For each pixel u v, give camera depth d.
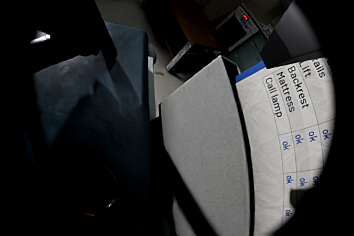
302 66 0.067
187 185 0.149
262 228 0.071
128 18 1.206
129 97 0.189
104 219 0.086
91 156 0.133
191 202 0.137
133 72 0.206
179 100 0.180
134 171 0.157
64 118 0.126
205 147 0.129
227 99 0.110
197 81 0.149
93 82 0.163
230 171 0.099
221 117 0.115
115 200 0.104
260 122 0.100
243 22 1.265
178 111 0.181
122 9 1.204
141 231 0.124
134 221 0.127
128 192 0.141
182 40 1.307
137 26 1.237
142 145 0.176
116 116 0.169
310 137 0.060
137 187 0.150
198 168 0.135
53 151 0.106
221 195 0.102
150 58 0.352
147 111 0.203
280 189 0.072
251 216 0.086
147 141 0.185
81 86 0.151
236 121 0.100
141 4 1.362
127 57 0.209
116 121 0.167
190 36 0.906
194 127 0.148
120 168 0.148
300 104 0.069
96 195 0.118
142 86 0.209
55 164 0.102
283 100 0.083
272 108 0.091
